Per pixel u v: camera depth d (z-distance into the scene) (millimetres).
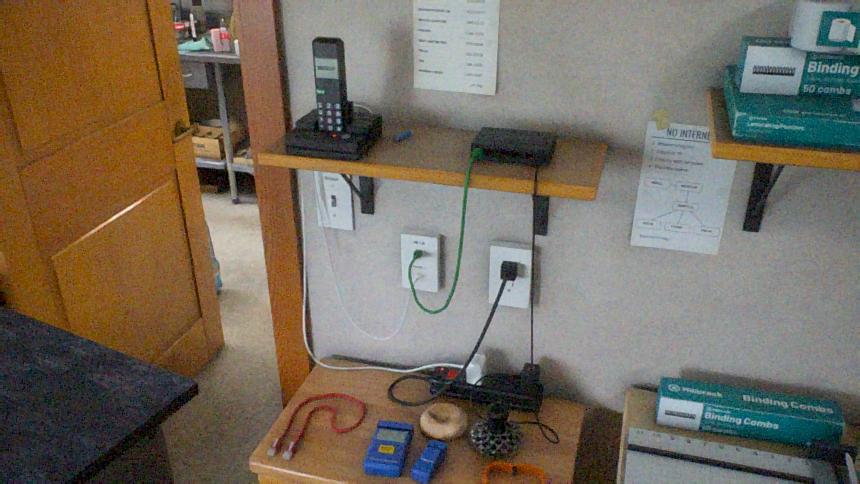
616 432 1454
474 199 1319
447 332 1464
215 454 2502
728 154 904
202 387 2818
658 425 1286
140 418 1385
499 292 1270
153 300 2556
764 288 1240
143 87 2367
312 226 1444
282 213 1430
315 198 1414
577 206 1270
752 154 896
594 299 1339
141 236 2450
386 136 1234
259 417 2665
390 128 1270
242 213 4186
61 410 1407
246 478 2405
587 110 1193
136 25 2299
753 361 1304
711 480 1152
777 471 1160
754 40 966
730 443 1246
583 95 1184
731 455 1200
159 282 2576
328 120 1164
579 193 1045
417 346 1500
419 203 1355
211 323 2931
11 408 1413
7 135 1882
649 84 1148
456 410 1362
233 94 4633
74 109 2094
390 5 1209
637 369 1378
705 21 1087
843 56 920
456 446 1315
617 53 1141
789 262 1208
